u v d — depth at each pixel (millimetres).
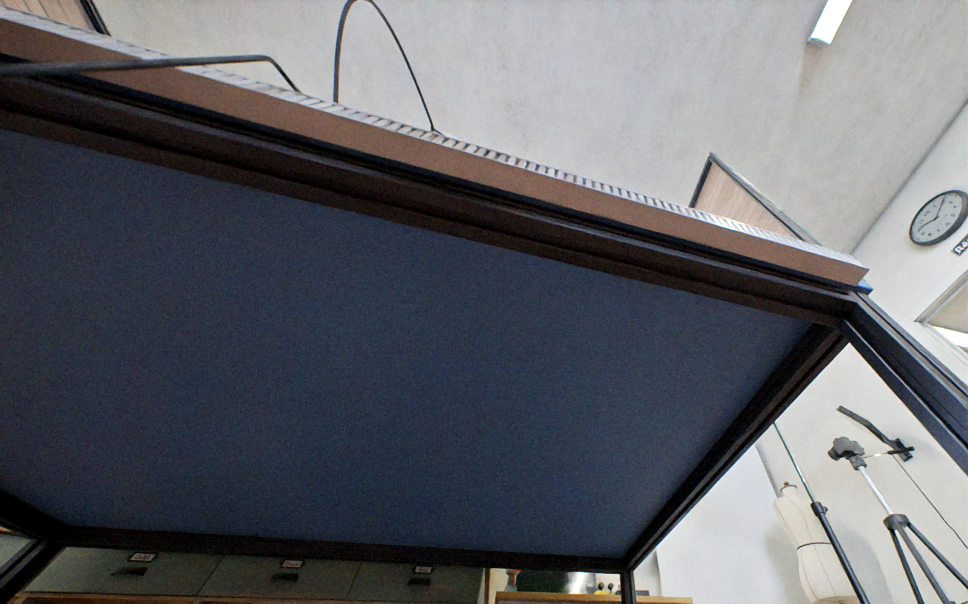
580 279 542
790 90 1944
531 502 1055
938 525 1853
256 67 1803
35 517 979
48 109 351
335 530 1144
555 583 2025
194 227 468
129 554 1144
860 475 2316
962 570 1729
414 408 738
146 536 1087
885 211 2416
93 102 341
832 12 1680
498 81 1874
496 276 533
